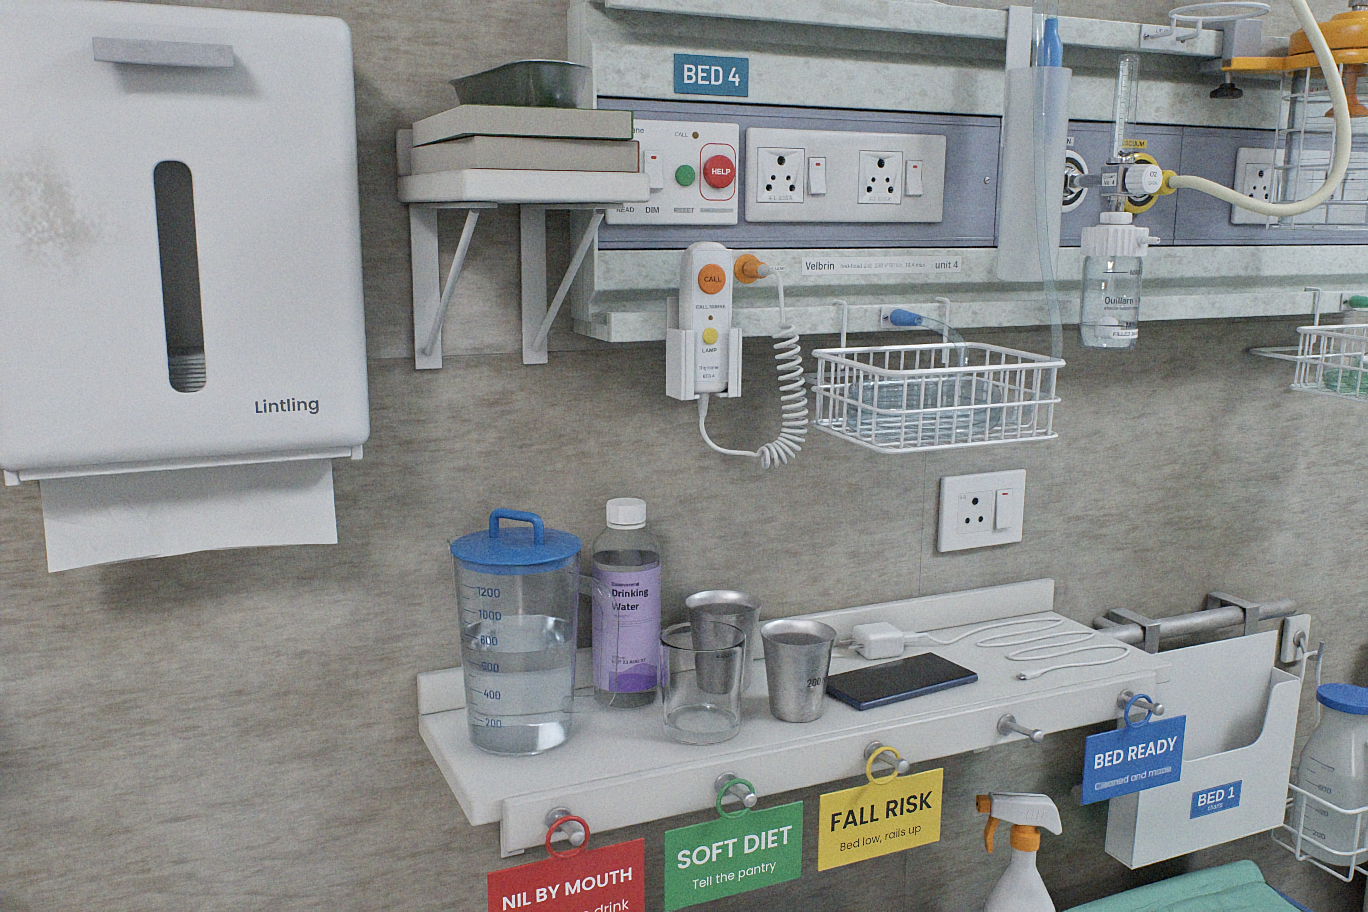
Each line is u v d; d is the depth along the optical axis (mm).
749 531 1263
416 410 1091
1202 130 1345
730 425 1230
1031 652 1309
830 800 1081
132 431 886
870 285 1196
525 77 873
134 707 1036
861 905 1424
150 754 1049
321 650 1095
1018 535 1408
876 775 1397
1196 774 1464
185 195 970
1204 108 1334
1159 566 1528
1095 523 1468
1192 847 1489
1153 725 1236
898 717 1138
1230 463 1548
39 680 1000
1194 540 1546
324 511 1007
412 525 1109
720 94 1087
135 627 1024
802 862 1374
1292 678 1523
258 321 909
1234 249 1392
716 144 1094
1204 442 1521
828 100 1136
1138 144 1310
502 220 1092
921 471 1343
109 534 939
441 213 1068
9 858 1016
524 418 1136
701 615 1167
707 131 1088
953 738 1153
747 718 1133
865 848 1108
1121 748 1223
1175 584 1547
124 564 1011
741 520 1257
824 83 1131
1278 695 1499
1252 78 1380
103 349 868
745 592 1275
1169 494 1512
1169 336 1463
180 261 977
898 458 1327
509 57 1068
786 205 1135
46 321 850
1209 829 1495
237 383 911
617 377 1168
